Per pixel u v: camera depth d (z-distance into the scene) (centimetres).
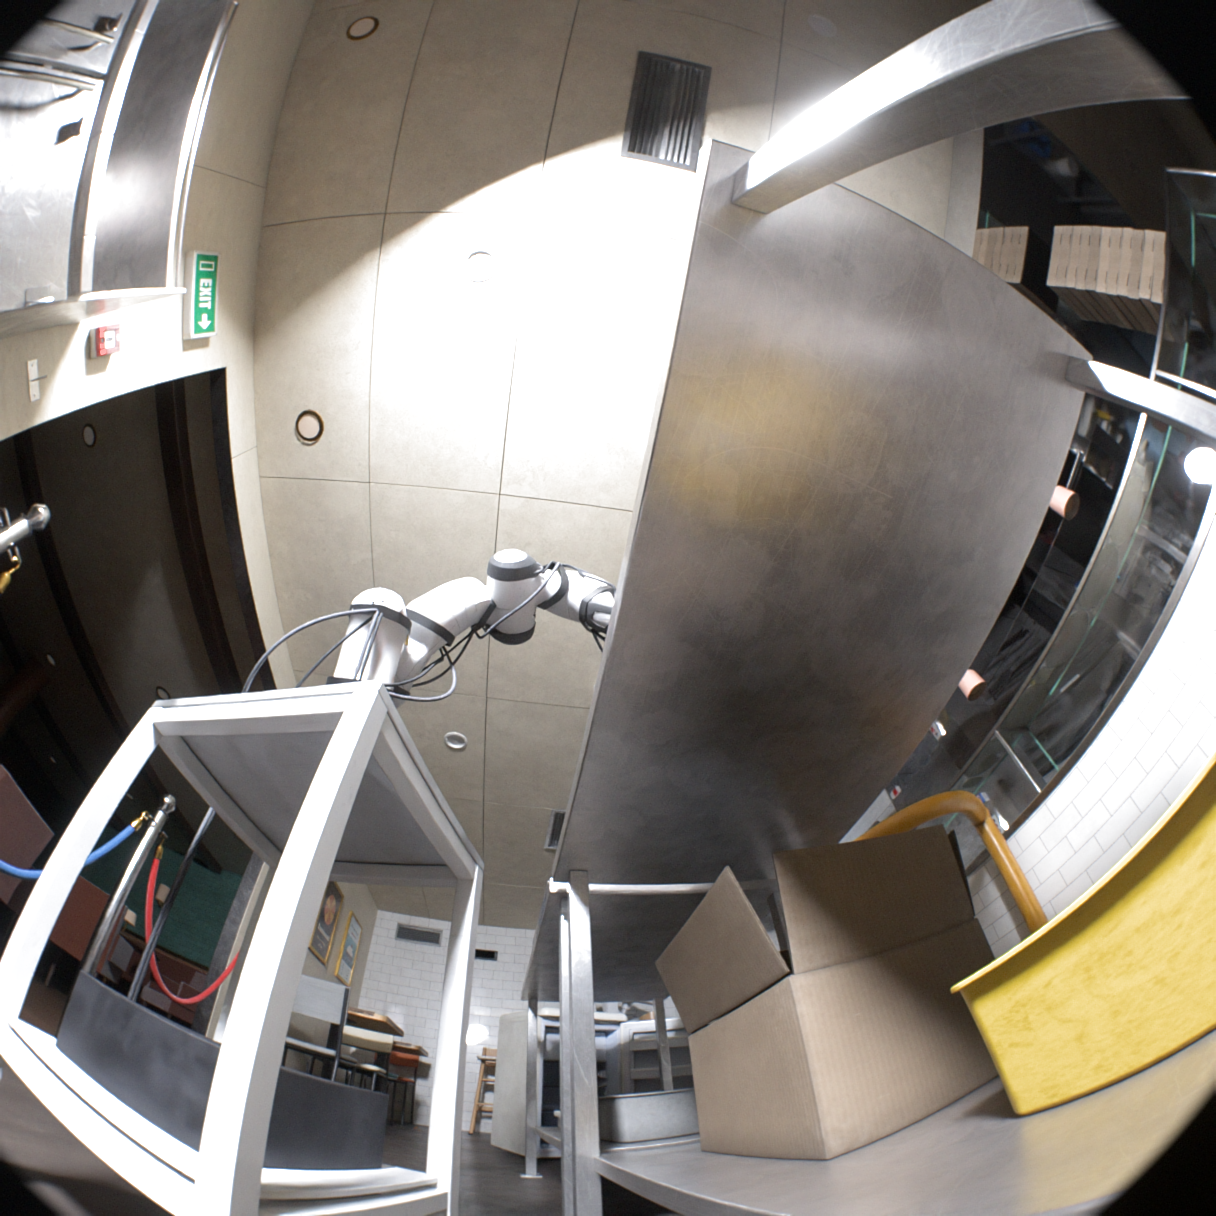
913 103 9.9
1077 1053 7.5
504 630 105.6
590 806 79.0
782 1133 25.1
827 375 42.9
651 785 76.2
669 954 60.7
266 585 212.2
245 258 129.1
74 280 37.4
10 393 50.8
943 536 52.8
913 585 56.8
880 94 11.1
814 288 38.0
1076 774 102.7
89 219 32.6
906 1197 6.5
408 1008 345.8
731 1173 22.1
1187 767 56.4
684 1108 63.6
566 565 107.9
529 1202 58.4
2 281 21.9
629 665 62.4
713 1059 44.3
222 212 103.4
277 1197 9.7
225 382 147.2
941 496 49.8
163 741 47.1
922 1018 28.4
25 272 25.6
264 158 108.1
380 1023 181.8
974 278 34.5
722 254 36.8
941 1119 16.1
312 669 66.9
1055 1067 8.2
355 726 40.8
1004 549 53.7
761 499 50.6
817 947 37.4
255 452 182.0
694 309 39.9
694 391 44.4
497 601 102.4
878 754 76.0
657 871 93.3
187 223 89.8
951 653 63.8
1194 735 56.2
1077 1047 7.7
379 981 362.9
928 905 39.6
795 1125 24.1
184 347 115.5
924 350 40.3
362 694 44.8
